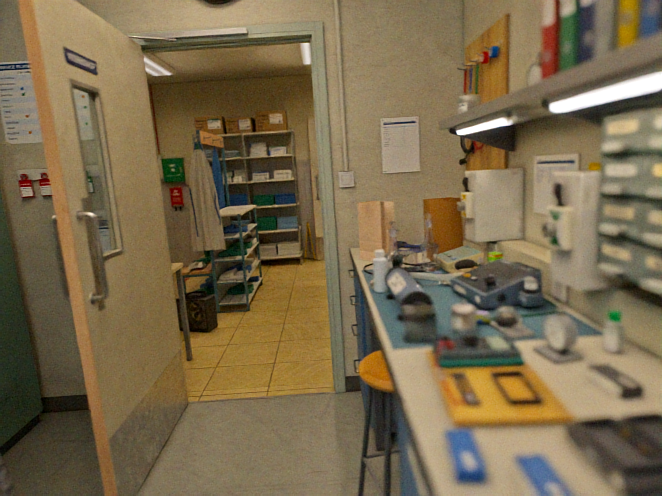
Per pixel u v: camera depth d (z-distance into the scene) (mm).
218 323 4216
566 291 1328
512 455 695
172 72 5594
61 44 1629
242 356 3417
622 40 758
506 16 1844
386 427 1521
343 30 2402
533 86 1048
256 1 2368
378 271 1598
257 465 2132
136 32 2384
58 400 2748
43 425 2616
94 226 1668
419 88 2462
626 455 633
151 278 2311
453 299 1485
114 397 1843
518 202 1822
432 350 1012
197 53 5051
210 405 2718
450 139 2515
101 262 1695
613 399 832
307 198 6834
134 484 1966
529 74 1262
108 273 1863
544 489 584
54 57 1579
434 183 2557
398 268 1562
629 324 1068
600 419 701
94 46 1873
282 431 2397
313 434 2352
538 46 1625
